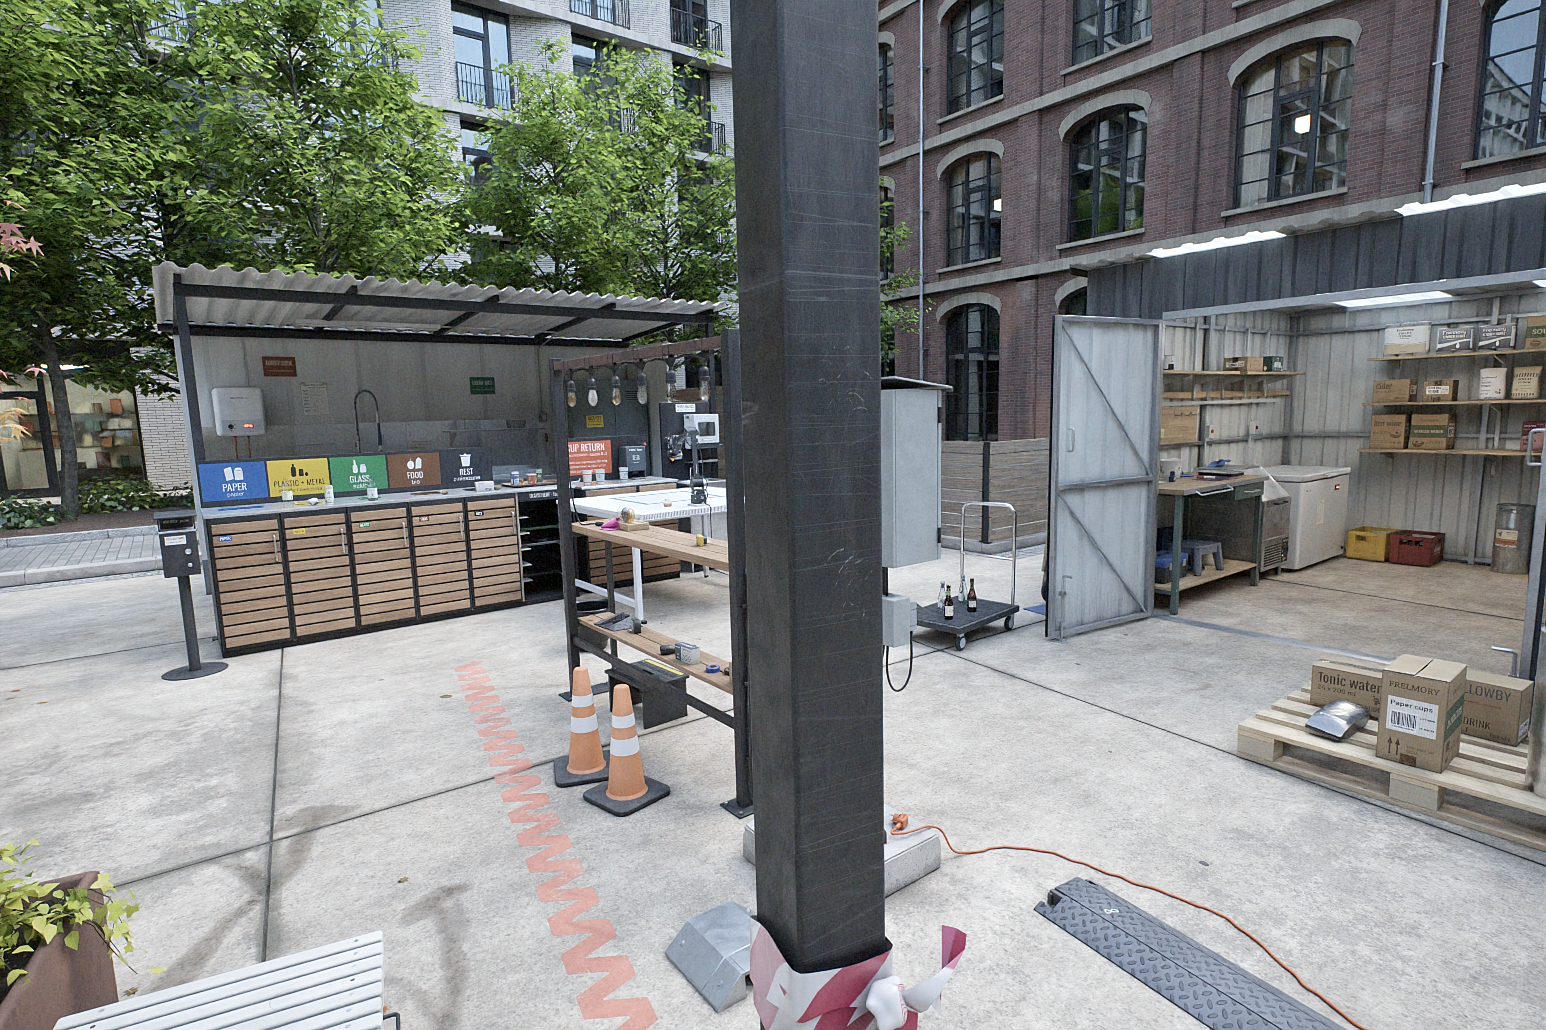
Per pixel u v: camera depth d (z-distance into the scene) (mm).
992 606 5340
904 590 6597
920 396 2405
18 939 1768
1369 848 2688
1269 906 2396
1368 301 7214
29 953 1710
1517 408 6707
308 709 4243
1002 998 2053
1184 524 6804
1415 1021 1948
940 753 3499
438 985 2156
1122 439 5270
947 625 4925
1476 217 4063
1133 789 3132
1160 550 6313
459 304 6463
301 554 5386
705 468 7948
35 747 3843
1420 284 4268
